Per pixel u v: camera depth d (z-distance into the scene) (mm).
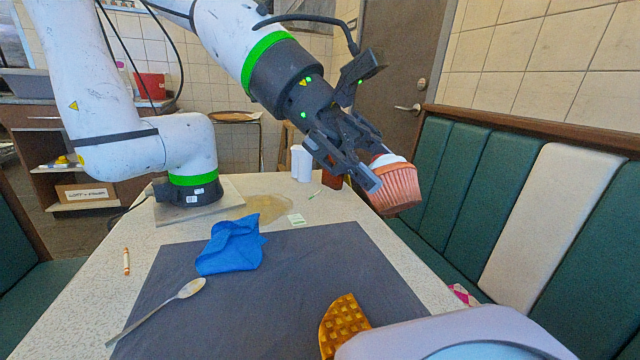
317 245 570
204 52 2041
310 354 344
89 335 352
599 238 555
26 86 1495
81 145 453
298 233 610
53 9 406
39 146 1731
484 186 814
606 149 577
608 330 541
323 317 385
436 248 1010
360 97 1856
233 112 2238
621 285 523
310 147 279
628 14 562
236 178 911
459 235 905
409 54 1302
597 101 619
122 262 487
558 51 689
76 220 1828
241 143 2419
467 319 189
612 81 592
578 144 625
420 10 1207
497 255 772
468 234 870
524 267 700
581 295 583
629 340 525
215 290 436
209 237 576
